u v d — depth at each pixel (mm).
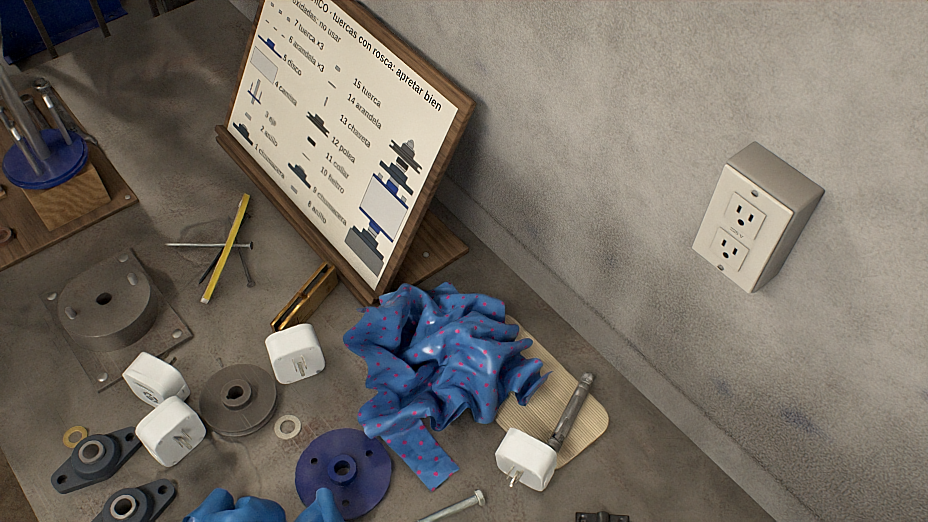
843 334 735
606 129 855
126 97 1418
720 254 743
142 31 1528
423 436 1040
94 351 1102
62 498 988
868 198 637
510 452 953
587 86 843
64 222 1230
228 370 1077
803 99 637
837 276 704
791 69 632
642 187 857
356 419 1057
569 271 1073
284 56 1206
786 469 914
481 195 1162
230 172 1315
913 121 573
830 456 839
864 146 615
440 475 1008
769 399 872
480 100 1028
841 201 659
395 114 1067
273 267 1202
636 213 889
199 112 1398
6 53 1805
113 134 1363
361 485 993
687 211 819
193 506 984
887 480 789
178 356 1109
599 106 844
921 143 577
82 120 1382
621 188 887
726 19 657
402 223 1088
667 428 1057
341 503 979
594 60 813
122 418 1052
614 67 794
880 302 681
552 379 1092
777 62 639
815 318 753
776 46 632
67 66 1465
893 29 550
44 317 1143
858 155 624
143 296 1110
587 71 830
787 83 642
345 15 1105
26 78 1443
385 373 1008
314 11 1147
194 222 1251
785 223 661
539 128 954
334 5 1117
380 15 1124
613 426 1057
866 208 643
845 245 680
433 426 1011
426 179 1047
